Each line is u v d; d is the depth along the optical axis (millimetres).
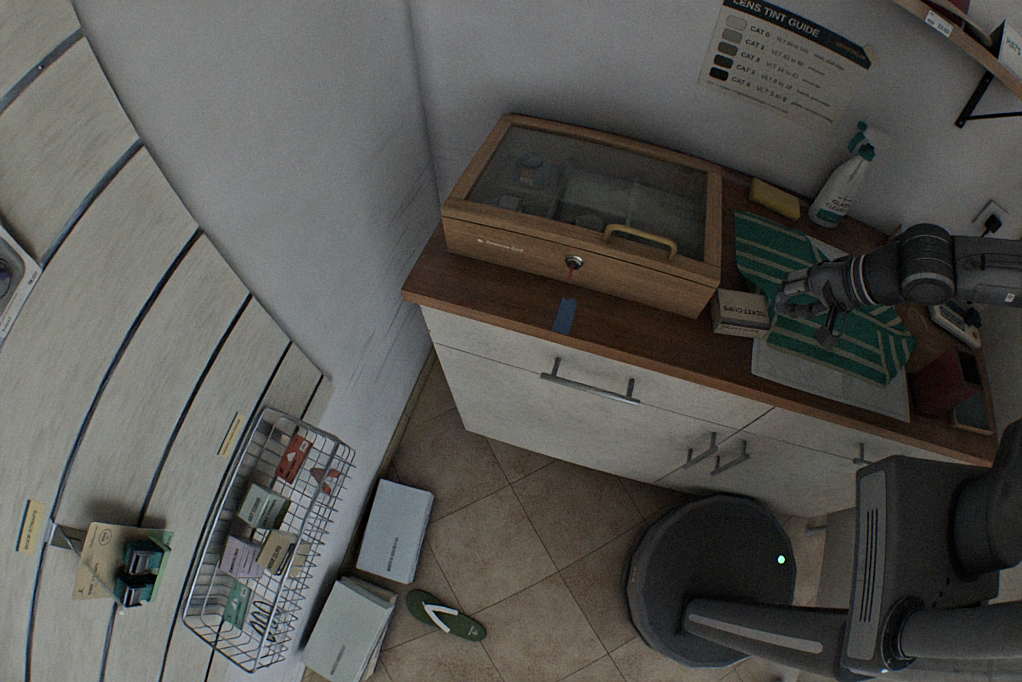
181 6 260
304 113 551
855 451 665
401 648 1074
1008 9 205
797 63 551
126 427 357
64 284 244
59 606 215
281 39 433
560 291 631
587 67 722
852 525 1014
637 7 581
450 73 813
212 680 505
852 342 600
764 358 584
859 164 591
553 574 1214
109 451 330
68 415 267
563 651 1090
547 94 804
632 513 1311
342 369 927
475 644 1096
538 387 842
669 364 578
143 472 388
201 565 508
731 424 724
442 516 1295
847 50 481
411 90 828
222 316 503
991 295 231
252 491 586
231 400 557
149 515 398
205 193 425
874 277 340
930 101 460
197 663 470
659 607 957
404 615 1129
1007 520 233
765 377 569
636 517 1305
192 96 343
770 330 571
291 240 634
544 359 726
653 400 735
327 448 935
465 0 648
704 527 1062
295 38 457
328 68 555
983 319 661
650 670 1050
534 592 1185
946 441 509
